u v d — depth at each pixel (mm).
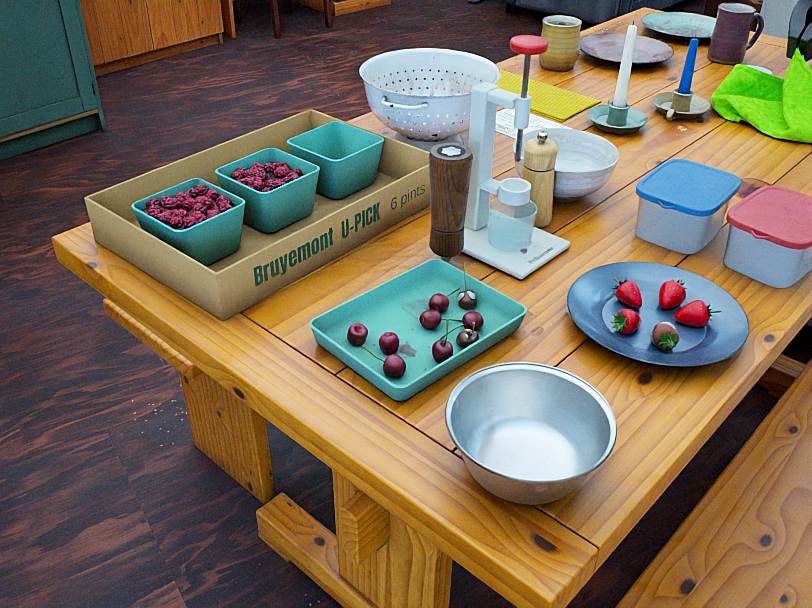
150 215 952
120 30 3662
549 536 661
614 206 1135
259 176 1056
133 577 1487
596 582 1490
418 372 826
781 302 944
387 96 1180
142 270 982
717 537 1027
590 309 903
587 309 901
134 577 1487
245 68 3808
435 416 778
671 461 732
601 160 1166
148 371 1974
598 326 876
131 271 983
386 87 1325
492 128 978
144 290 949
